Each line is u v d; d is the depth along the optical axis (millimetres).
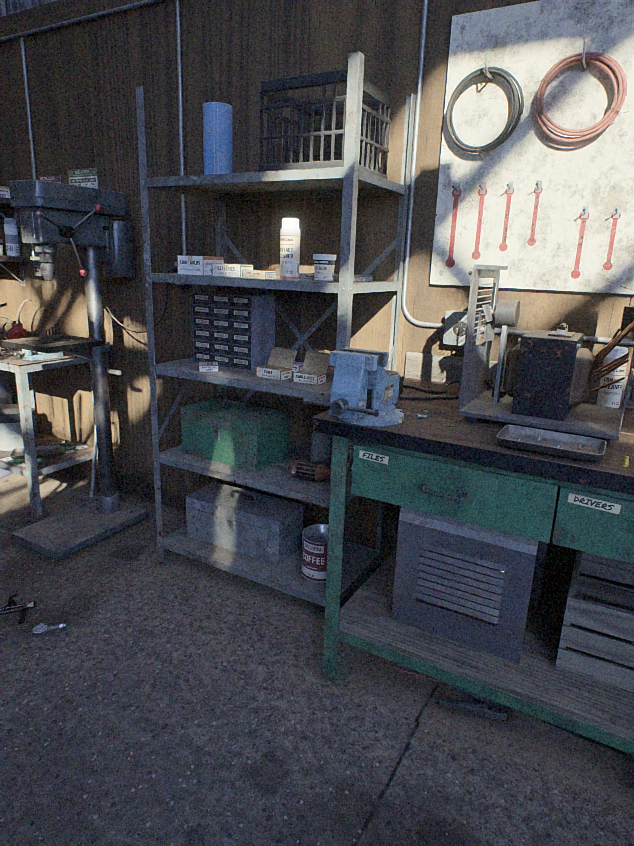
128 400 3023
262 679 1825
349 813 1388
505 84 1794
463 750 1582
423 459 1501
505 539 1554
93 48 2616
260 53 2210
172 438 2921
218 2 2251
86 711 1670
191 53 2363
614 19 1620
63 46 2704
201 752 1546
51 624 2057
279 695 1760
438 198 1974
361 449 1588
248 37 2220
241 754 1544
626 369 1822
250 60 2237
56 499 3105
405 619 1774
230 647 1970
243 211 2407
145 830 1329
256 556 2322
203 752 1546
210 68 2334
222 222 2466
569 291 1855
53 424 3399
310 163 1771
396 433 1459
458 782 1483
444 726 1663
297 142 2032
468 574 1628
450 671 1605
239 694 1758
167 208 2607
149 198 2647
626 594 1752
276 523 2234
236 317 2172
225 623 2099
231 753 1546
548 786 1480
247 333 2164
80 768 1483
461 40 1828
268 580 2181
